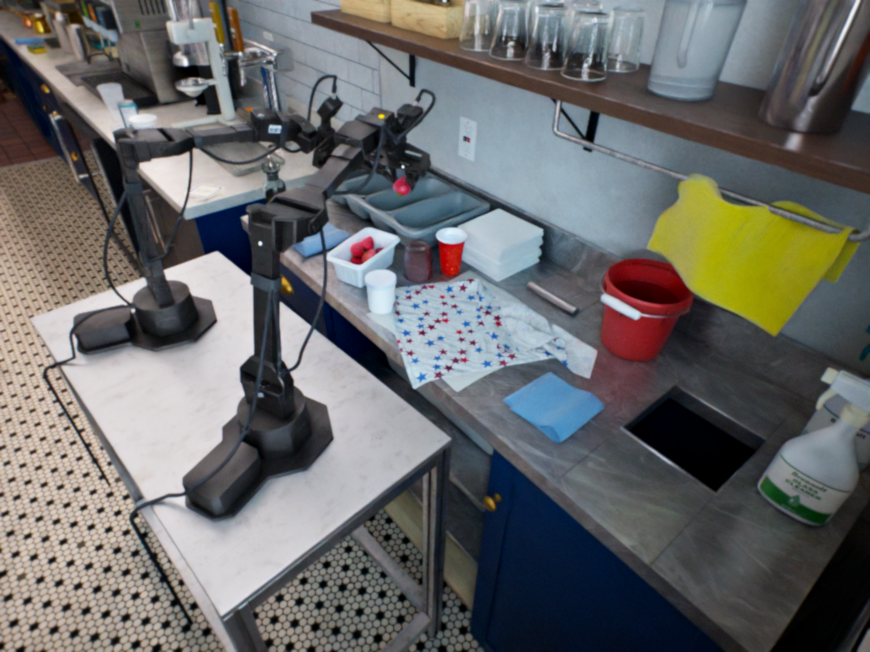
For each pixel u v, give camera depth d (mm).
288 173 1948
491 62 1100
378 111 1031
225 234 1851
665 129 866
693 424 1367
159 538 1663
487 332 1260
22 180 3948
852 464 812
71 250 3217
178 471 987
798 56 759
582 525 922
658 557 840
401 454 1026
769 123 821
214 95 2388
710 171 1105
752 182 1053
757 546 859
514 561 1200
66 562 1744
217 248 1858
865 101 878
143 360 1215
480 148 1585
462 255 1497
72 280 2975
